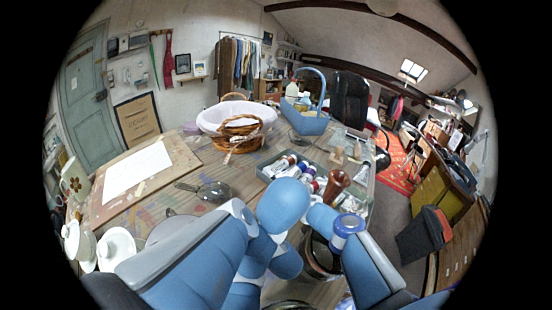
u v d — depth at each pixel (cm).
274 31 234.2
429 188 70.5
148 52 93.2
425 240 41.0
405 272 45.0
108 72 57.8
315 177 33.7
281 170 31.2
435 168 70.9
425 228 46.0
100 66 42.9
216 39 159.7
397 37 102.7
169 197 24.1
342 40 209.2
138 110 119.6
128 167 26.8
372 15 94.9
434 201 58.2
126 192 20.5
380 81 260.7
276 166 31.9
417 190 95.1
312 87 461.2
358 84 90.5
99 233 9.5
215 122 42.5
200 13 110.0
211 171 32.4
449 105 90.6
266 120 33.4
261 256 5.2
